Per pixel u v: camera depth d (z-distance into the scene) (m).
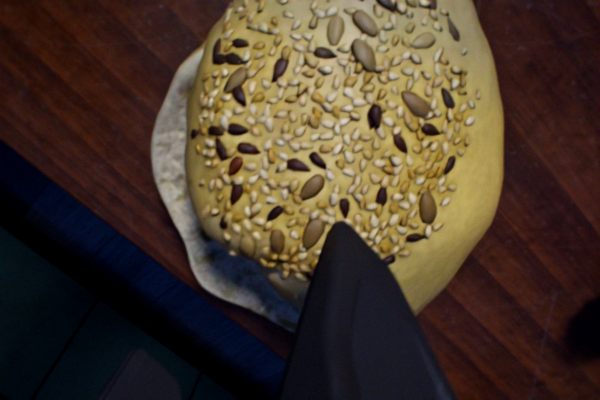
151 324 1.493
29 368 1.163
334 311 0.066
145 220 0.206
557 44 0.137
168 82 0.169
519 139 0.154
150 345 1.385
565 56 0.138
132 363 0.111
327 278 0.072
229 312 0.227
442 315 0.201
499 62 0.143
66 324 1.266
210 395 1.429
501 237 0.175
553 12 0.133
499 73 0.145
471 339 0.205
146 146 0.185
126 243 1.358
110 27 0.162
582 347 0.196
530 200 0.165
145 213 0.204
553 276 0.180
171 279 1.401
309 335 0.064
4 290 1.209
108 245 1.378
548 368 0.206
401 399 0.068
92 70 0.172
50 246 1.407
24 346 1.179
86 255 1.420
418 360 0.077
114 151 0.189
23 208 1.368
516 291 0.187
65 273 1.398
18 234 1.364
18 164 1.281
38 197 1.332
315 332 0.064
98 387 1.243
